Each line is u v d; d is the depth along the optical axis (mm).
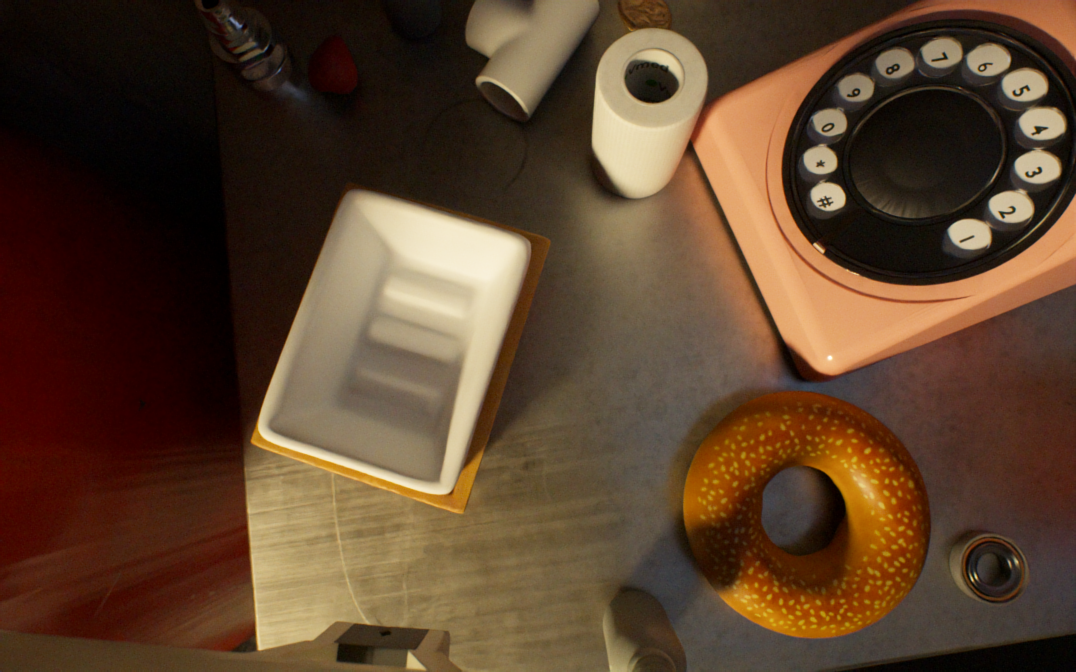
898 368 289
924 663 778
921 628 271
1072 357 287
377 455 247
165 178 555
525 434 291
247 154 319
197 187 582
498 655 276
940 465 281
